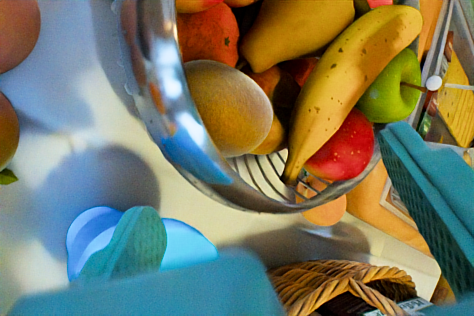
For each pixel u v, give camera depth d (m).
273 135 0.230
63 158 0.221
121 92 0.237
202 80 0.176
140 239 0.124
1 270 0.207
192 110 0.160
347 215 0.452
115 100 0.235
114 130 0.239
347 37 0.211
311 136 0.215
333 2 0.205
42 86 0.203
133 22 0.152
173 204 0.282
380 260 0.553
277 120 0.232
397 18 0.213
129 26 0.154
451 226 0.066
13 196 0.205
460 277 0.064
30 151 0.207
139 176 0.258
